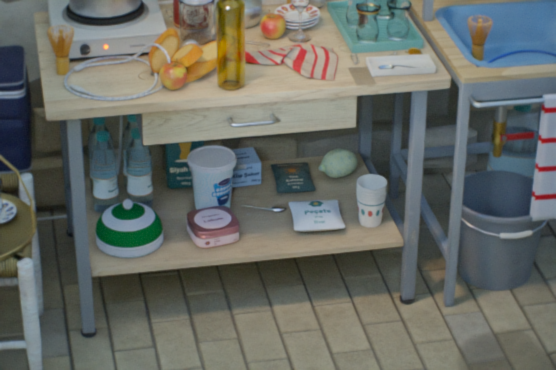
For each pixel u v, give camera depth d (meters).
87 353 3.444
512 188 3.760
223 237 3.517
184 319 3.578
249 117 3.289
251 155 3.786
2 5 3.676
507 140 3.476
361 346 3.483
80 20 3.392
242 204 3.696
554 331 3.534
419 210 3.501
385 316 3.589
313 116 3.319
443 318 3.589
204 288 3.686
